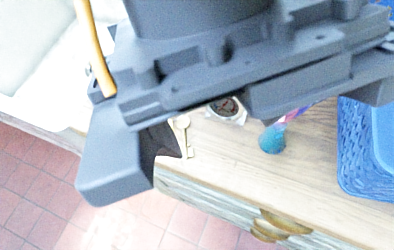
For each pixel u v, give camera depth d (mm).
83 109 437
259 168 350
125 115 71
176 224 1194
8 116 532
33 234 1271
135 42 92
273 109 72
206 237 1151
